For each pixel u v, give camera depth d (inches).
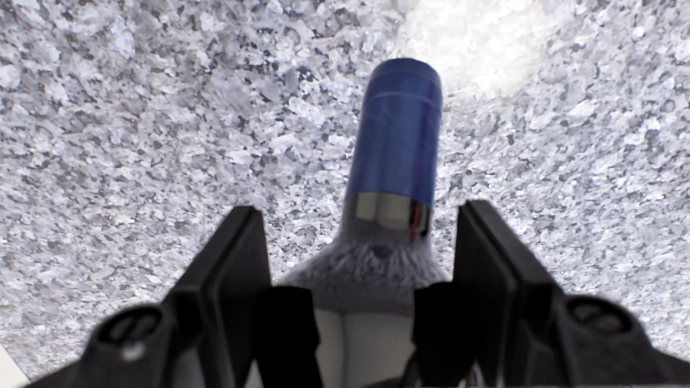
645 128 12.65
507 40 10.83
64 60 10.71
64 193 13.33
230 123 12.02
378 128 5.20
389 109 5.27
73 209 13.75
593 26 10.69
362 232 4.54
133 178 13.07
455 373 3.33
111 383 1.99
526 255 2.85
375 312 3.41
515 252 2.90
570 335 2.21
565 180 13.78
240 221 3.56
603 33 10.81
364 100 5.74
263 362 3.53
